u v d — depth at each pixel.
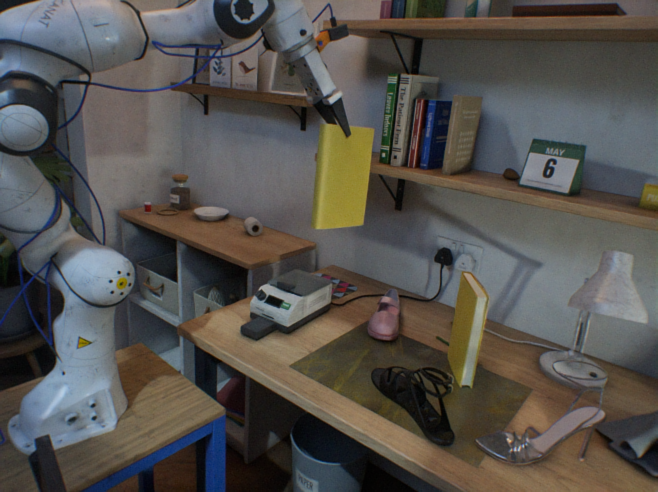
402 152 1.316
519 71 1.257
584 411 0.890
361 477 1.539
